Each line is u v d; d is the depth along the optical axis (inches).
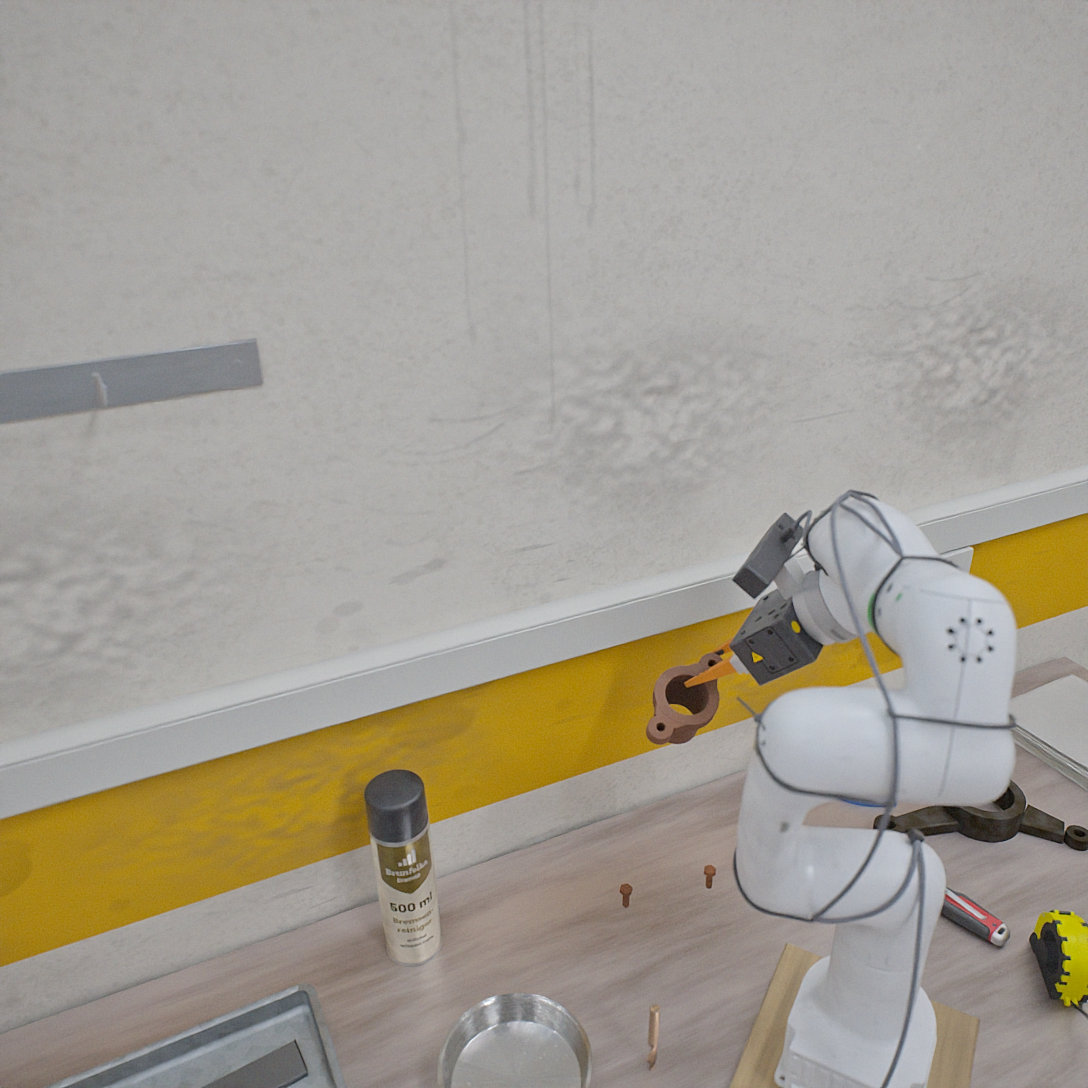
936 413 47.35
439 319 34.49
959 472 49.92
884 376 44.83
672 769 50.16
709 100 35.35
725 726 50.51
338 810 41.92
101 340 30.09
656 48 33.69
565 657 41.69
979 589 25.23
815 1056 33.35
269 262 31.23
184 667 35.97
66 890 37.84
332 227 31.60
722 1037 37.81
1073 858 45.67
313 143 30.30
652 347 38.78
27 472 30.80
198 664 36.16
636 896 44.33
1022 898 43.60
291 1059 37.07
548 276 35.57
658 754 49.21
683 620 43.77
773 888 30.16
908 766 25.17
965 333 45.89
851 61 37.16
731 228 38.02
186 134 28.72
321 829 41.97
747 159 37.03
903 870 30.65
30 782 33.62
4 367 29.27
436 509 37.70
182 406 31.97
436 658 38.79
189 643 35.65
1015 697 55.28
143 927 40.15
